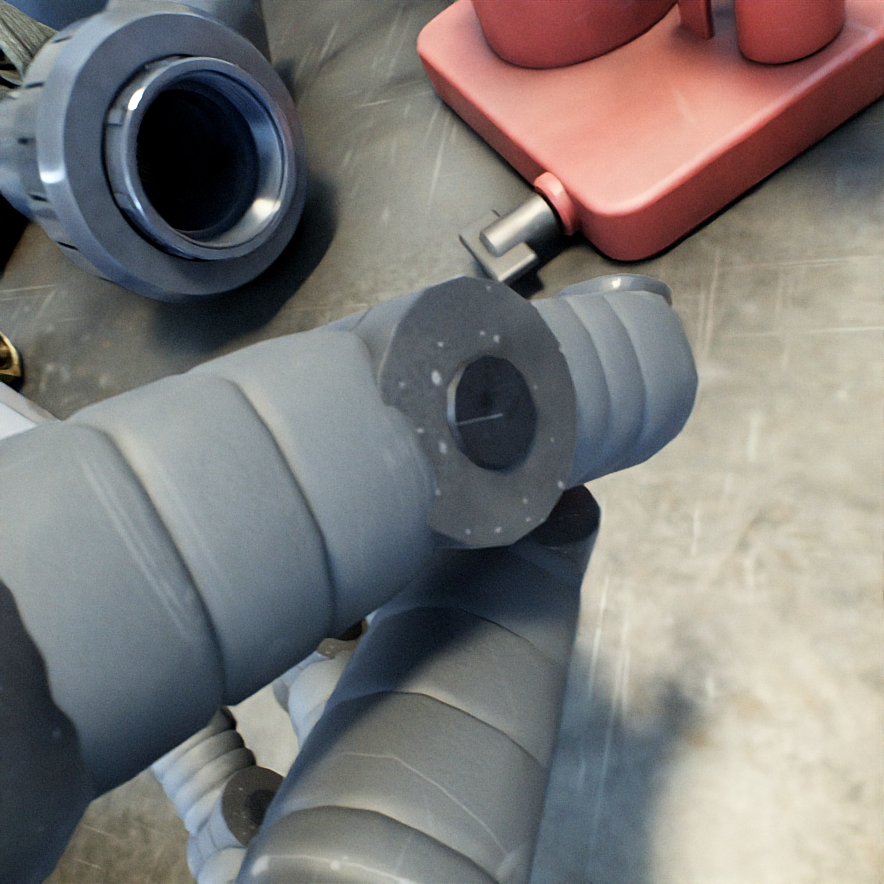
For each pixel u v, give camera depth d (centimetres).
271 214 23.6
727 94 18.8
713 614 15.3
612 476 17.6
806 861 12.8
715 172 18.6
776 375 17.1
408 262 23.9
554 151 20.4
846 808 12.9
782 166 19.5
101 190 21.1
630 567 16.4
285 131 23.0
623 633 15.8
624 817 14.2
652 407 5.9
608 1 20.1
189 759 10.8
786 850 13.0
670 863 13.6
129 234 22.0
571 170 19.8
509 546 6.5
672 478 17.0
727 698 14.4
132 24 20.5
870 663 13.7
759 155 18.8
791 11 17.3
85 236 21.4
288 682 11.2
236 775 10.7
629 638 15.7
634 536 16.7
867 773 13.0
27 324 31.9
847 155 19.0
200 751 10.8
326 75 31.4
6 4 34.8
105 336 29.1
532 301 5.6
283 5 36.0
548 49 21.5
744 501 16.1
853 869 12.5
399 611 5.9
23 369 30.4
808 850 12.9
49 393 28.8
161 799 18.5
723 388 17.5
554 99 21.4
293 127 24.4
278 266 26.6
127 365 27.6
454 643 5.3
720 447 16.8
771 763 13.7
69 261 33.0
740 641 14.8
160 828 18.2
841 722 13.5
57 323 31.0
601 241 20.0
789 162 19.7
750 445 16.6
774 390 16.9
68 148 20.3
